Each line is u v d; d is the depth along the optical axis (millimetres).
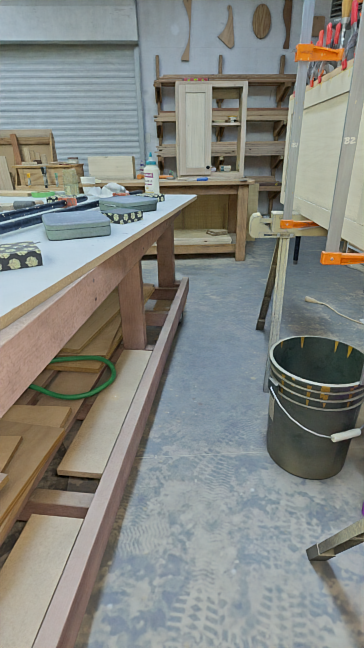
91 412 1077
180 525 1008
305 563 911
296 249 1877
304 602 832
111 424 1028
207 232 3550
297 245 1868
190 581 876
